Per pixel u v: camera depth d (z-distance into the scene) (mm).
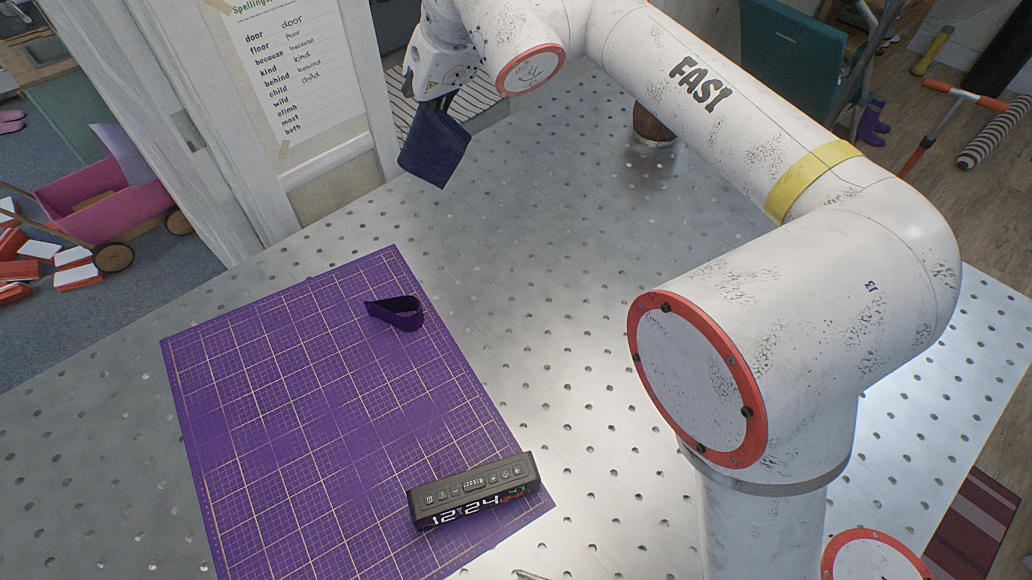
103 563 755
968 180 2573
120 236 2130
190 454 833
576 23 540
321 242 1098
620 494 810
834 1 2667
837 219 335
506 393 906
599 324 991
